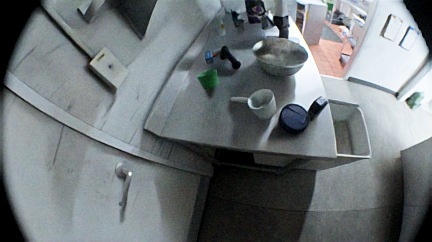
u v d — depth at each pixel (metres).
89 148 0.239
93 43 0.181
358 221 0.594
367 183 0.707
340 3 1.145
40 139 0.098
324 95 0.372
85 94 0.205
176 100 0.558
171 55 0.509
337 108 0.561
